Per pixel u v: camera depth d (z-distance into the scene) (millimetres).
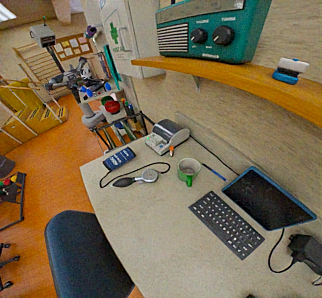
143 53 369
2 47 1619
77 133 1925
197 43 171
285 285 171
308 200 240
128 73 518
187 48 193
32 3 1023
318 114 68
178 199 420
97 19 563
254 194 310
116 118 1350
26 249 721
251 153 378
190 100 491
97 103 2683
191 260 273
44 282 544
